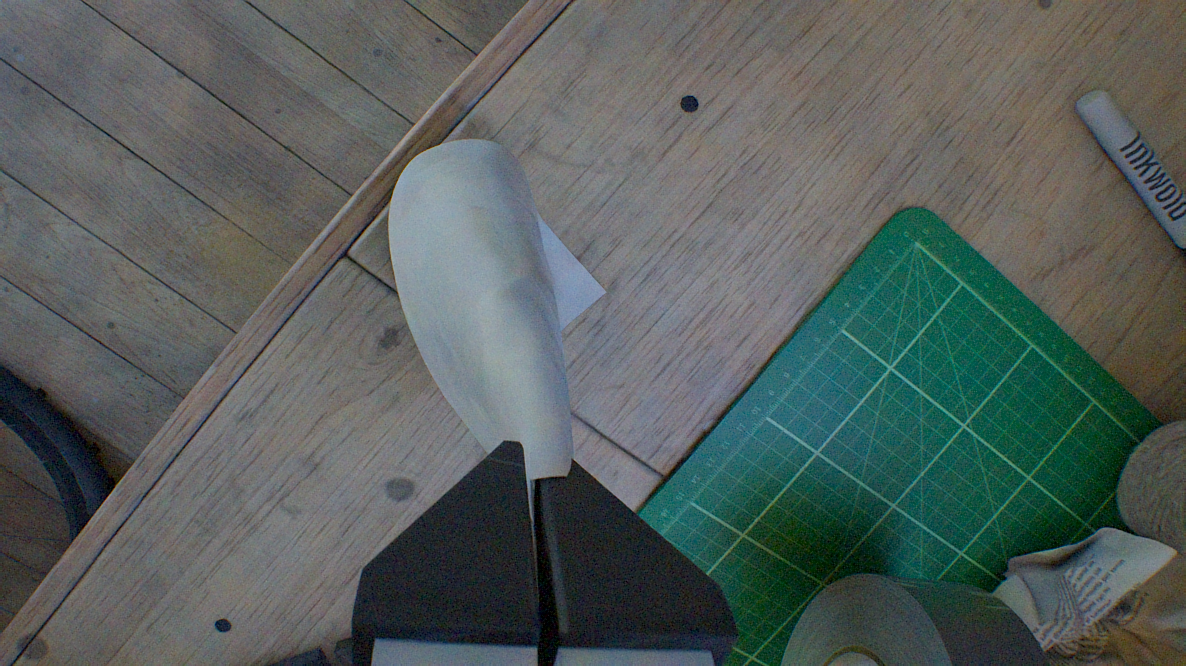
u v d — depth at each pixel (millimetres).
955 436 355
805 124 315
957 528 368
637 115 305
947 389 349
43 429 1079
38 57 1032
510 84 295
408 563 121
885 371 342
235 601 327
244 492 317
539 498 160
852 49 310
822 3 304
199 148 1096
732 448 340
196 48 1063
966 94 321
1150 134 339
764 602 361
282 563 326
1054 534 378
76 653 323
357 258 302
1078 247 346
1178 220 336
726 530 349
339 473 321
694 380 334
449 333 218
